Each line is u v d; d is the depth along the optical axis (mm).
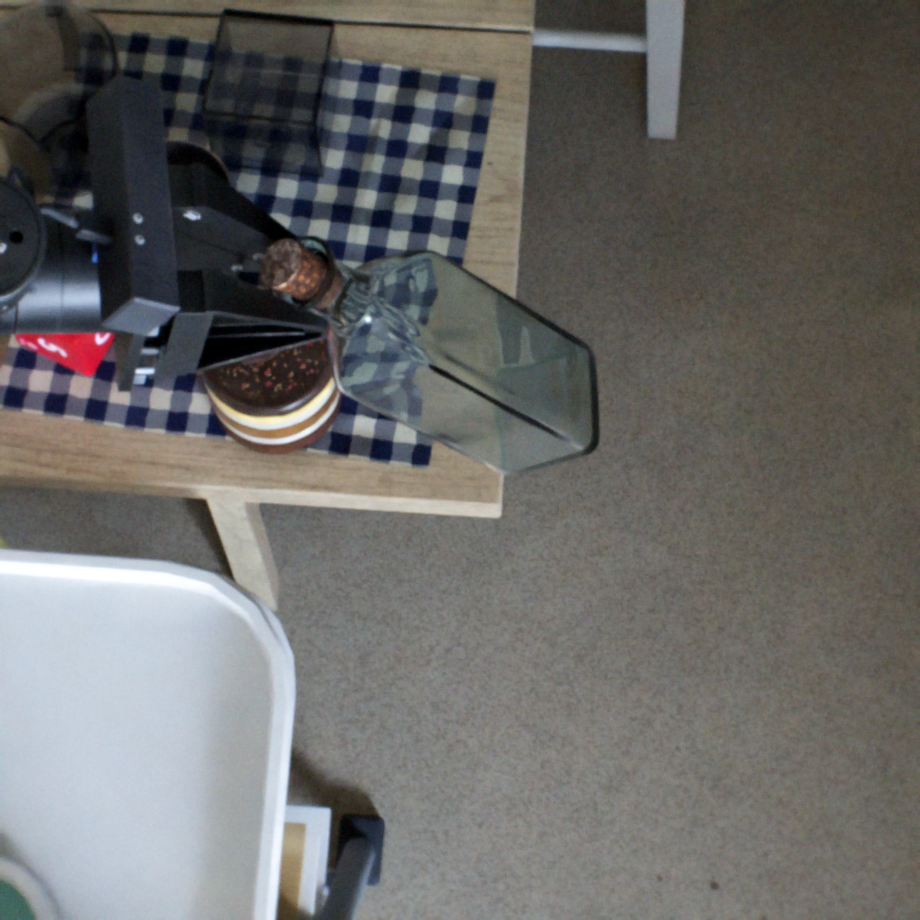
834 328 2311
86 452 1487
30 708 1424
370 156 1557
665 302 2323
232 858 1389
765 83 2410
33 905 1363
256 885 1367
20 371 1506
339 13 1598
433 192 1547
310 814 1894
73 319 1116
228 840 1393
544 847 2130
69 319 1115
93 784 1406
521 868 2124
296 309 1160
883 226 2350
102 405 1497
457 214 1541
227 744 1414
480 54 1585
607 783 2151
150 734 1417
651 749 2161
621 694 2181
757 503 2247
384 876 2123
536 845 2131
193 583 1436
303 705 2182
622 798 2145
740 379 2293
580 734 2168
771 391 2288
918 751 2156
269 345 1175
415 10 1598
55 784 1406
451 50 1586
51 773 1409
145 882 1384
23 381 1504
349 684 2189
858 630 2199
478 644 2200
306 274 1152
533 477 2259
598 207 2361
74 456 1486
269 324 1170
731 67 2417
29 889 1366
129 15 1601
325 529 2243
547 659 2194
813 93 2405
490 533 2240
